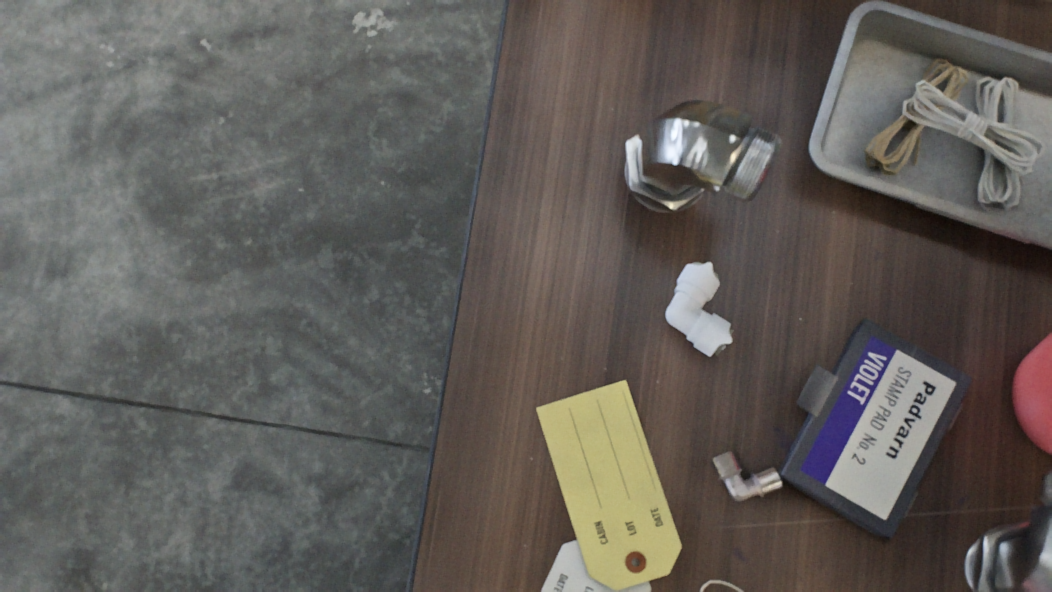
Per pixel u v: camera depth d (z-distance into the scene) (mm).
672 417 653
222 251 1450
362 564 1364
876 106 687
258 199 1463
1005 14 700
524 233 678
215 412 1407
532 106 695
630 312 667
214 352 1422
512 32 705
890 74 691
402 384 1408
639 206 680
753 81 695
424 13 1512
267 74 1499
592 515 640
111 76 1504
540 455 650
